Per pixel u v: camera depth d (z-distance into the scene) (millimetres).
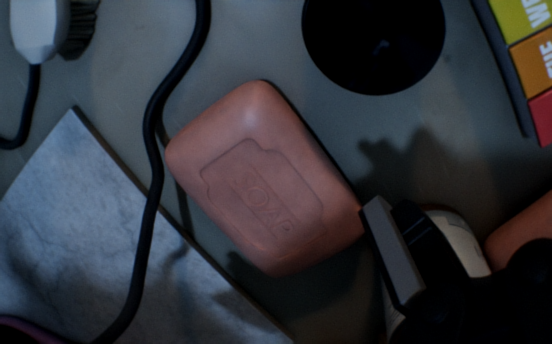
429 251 80
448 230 175
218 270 228
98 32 176
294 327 252
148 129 181
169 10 169
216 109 167
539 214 177
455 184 195
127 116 195
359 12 127
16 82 191
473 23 158
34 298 267
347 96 181
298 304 241
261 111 161
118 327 139
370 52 133
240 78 182
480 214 201
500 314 57
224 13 168
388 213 96
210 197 180
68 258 238
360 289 231
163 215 213
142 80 186
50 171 207
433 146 187
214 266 227
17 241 239
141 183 211
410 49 131
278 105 164
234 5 166
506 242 184
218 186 176
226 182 174
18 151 212
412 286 72
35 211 223
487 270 156
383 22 127
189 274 229
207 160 170
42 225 228
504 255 184
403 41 130
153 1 168
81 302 258
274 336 248
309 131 190
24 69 187
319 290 234
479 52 164
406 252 81
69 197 214
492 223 203
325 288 233
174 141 176
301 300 239
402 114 182
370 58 134
